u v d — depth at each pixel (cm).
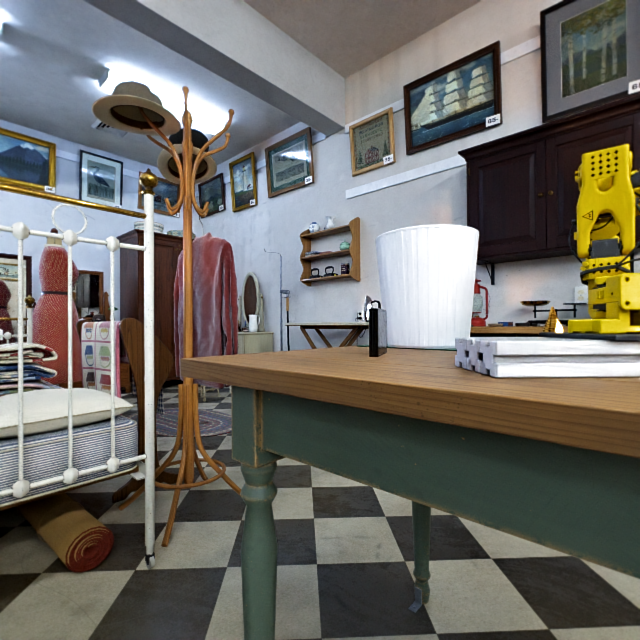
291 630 100.9
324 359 64.2
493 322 282.9
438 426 42.2
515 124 272.7
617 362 40.7
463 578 121.1
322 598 112.6
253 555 64.2
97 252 483.5
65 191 458.1
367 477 48.7
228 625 102.7
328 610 107.9
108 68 332.9
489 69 280.2
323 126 375.7
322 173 399.9
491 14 284.0
